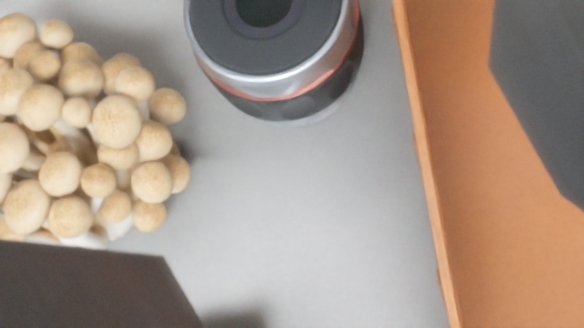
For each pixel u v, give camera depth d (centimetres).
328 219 44.4
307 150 45.5
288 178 45.3
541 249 41.9
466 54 45.1
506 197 42.8
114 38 49.0
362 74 46.1
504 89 7.2
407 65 33.9
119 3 49.5
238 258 44.6
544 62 5.8
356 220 44.1
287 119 40.8
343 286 43.4
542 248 41.9
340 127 45.5
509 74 6.8
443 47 45.4
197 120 46.9
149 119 44.9
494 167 43.3
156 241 45.5
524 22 5.8
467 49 45.1
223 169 45.9
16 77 40.9
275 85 38.0
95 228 44.6
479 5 45.6
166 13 48.9
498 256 42.2
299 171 45.3
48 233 43.5
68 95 41.3
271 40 37.6
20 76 40.9
